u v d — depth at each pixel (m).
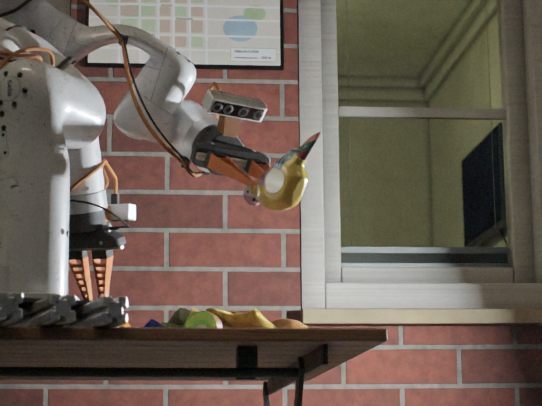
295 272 3.021
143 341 1.636
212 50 3.090
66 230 1.750
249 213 3.038
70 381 2.933
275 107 3.091
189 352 1.785
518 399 3.008
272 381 2.231
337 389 2.978
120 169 3.033
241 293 3.002
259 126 3.079
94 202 2.121
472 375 3.010
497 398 3.004
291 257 3.027
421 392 2.993
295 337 1.647
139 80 2.049
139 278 2.989
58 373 1.680
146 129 2.045
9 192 1.726
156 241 3.008
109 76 3.072
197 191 3.038
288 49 3.120
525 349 3.031
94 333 1.623
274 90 3.098
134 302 2.978
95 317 1.617
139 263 2.995
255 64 3.092
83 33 2.028
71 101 1.785
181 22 3.097
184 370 1.696
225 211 3.034
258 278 3.011
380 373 2.993
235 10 3.113
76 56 2.028
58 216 1.736
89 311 1.647
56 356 1.836
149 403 2.938
